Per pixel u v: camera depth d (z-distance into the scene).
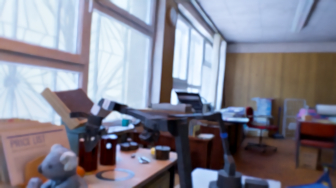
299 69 6.705
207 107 3.841
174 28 3.637
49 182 0.814
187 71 4.679
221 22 5.319
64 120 1.316
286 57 6.814
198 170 1.617
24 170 0.935
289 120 6.729
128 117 2.906
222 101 7.413
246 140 6.147
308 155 3.813
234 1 4.123
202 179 1.446
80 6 2.031
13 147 0.923
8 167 0.887
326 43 6.476
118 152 1.500
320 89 6.538
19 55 1.576
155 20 3.313
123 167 1.207
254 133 6.674
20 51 1.558
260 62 7.043
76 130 1.426
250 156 4.469
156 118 0.815
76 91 1.596
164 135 2.426
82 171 0.969
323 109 4.000
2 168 0.905
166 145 2.440
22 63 1.600
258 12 4.587
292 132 6.768
